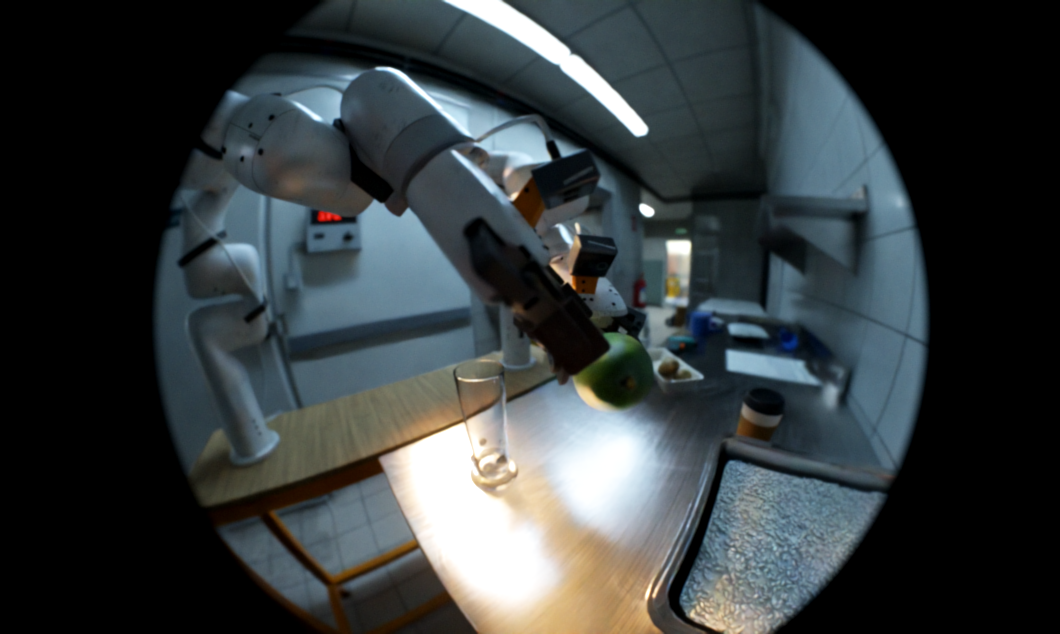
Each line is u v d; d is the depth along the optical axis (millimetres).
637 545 182
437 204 123
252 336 280
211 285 191
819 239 400
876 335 242
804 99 416
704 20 586
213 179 136
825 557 70
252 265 259
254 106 66
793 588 64
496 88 1341
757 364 615
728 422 359
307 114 90
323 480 284
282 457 282
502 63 1158
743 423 266
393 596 507
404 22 649
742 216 3091
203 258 168
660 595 95
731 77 969
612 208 2696
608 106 1591
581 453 340
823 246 396
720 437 249
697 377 492
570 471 304
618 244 2893
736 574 100
